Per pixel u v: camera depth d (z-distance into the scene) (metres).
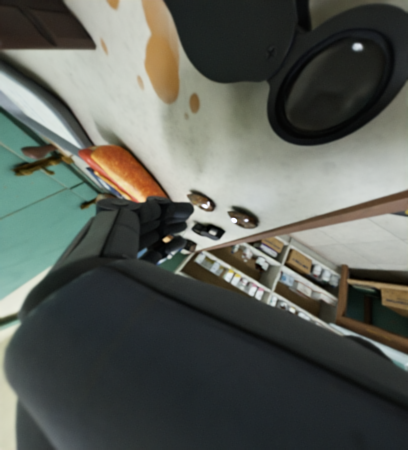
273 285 1.339
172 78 0.080
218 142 0.101
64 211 0.510
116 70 0.094
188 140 0.114
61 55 0.106
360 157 0.068
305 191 0.099
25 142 0.298
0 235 0.400
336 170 0.078
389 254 1.173
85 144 0.203
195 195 0.174
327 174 0.082
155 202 0.066
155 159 0.164
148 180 0.194
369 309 1.421
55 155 0.364
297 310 1.425
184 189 0.192
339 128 0.052
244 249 1.499
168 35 0.065
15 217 0.396
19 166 0.324
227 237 0.274
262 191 0.120
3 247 0.431
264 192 0.120
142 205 0.059
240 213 0.157
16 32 0.065
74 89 0.132
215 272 1.411
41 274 0.719
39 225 0.473
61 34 0.074
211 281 1.428
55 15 0.072
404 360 0.944
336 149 0.070
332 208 0.099
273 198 0.120
